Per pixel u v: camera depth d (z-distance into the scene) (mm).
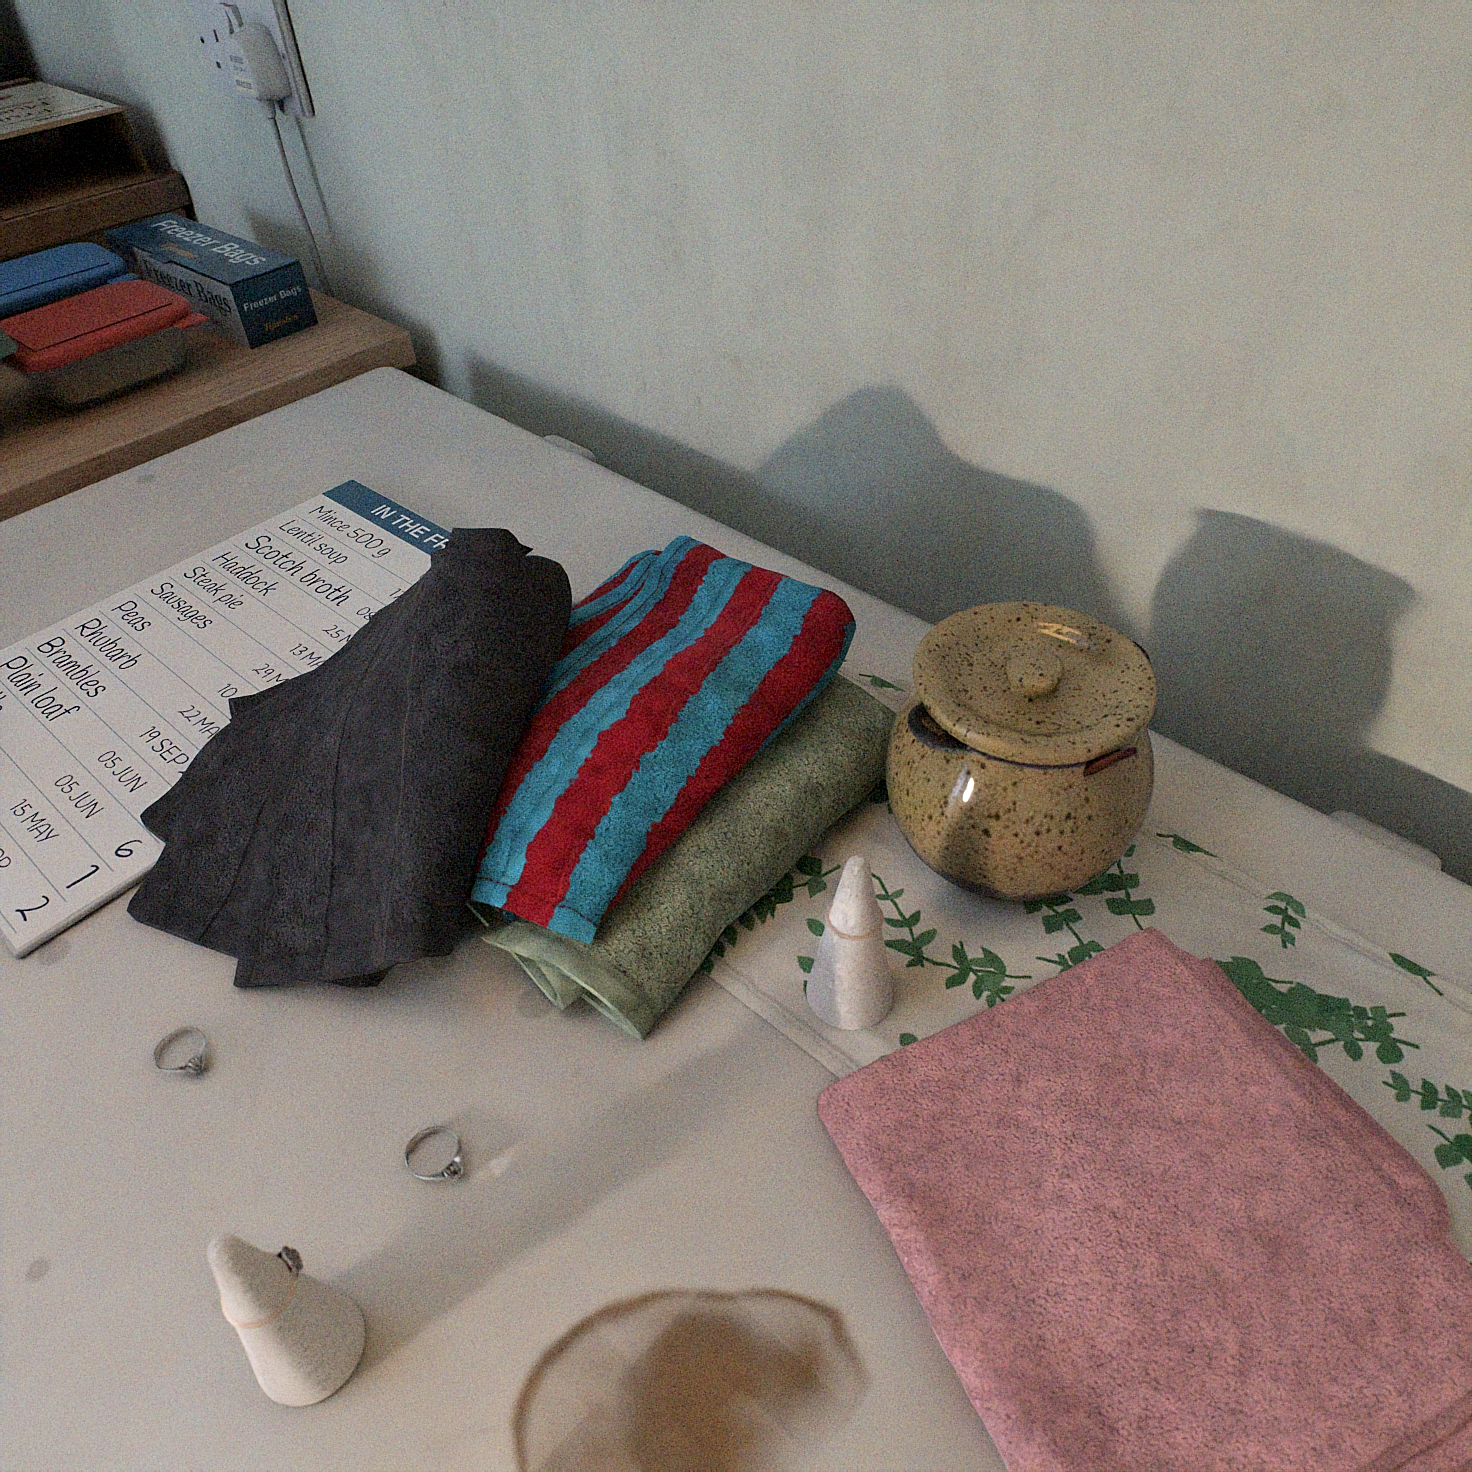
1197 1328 300
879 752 452
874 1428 294
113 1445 297
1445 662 454
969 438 567
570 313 746
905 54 480
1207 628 527
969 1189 332
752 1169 350
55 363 736
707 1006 395
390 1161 356
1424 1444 280
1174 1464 277
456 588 420
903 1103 353
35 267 861
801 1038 383
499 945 398
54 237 1000
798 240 577
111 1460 294
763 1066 377
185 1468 292
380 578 598
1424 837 503
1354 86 371
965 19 453
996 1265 316
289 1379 294
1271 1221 321
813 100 525
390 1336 316
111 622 578
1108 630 401
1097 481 527
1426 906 415
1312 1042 374
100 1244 338
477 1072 379
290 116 864
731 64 547
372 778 409
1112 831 381
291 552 621
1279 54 382
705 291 645
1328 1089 353
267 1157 358
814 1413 298
